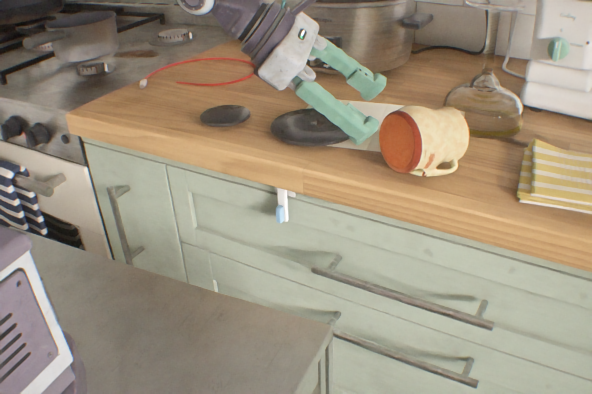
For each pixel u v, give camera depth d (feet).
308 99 1.779
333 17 2.793
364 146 2.280
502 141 2.285
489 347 2.183
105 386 1.737
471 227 1.859
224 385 1.735
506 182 1.984
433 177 2.035
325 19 2.808
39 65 3.738
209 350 1.870
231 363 1.816
